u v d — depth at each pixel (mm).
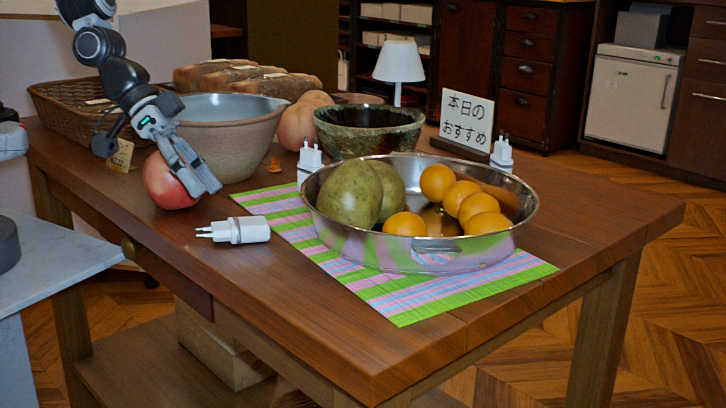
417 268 680
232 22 2924
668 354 1868
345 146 966
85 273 904
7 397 967
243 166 930
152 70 1948
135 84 754
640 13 3466
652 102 3301
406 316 617
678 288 2242
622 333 999
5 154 879
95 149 799
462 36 3854
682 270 2372
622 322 985
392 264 683
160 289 2152
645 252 2509
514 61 3632
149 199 882
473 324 618
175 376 1366
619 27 3430
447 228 801
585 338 1002
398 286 671
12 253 903
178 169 736
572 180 999
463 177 889
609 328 967
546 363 1819
